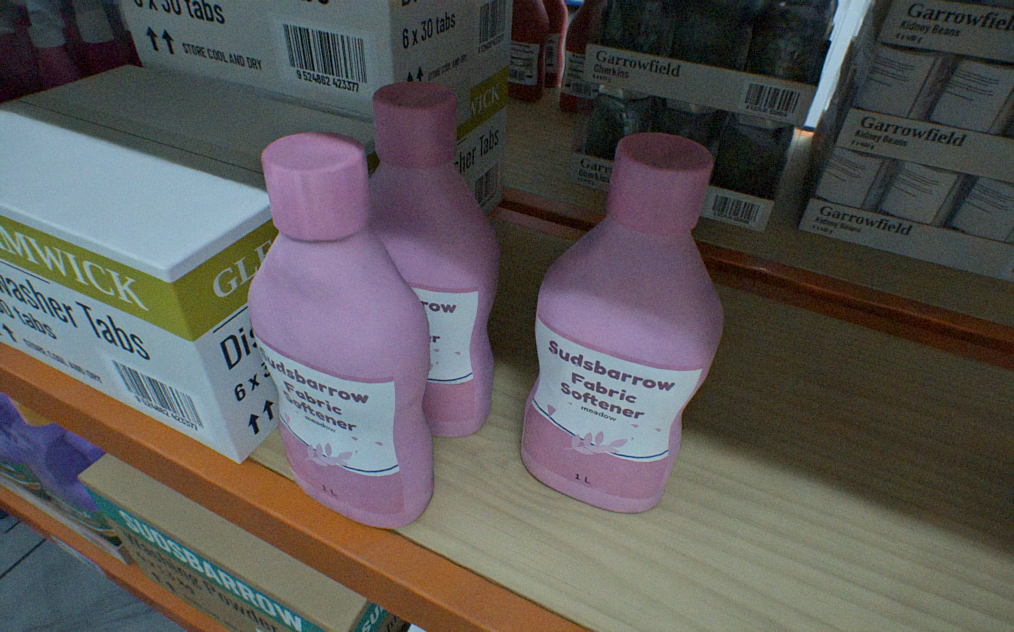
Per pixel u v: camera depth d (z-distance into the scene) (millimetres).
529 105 1049
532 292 639
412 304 330
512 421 503
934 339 608
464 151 642
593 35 943
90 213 381
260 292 331
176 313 364
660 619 382
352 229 297
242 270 396
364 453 372
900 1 592
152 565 797
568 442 410
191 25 548
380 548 413
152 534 698
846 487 465
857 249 732
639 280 324
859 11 2121
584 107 1016
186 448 470
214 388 407
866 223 723
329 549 417
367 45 477
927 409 532
